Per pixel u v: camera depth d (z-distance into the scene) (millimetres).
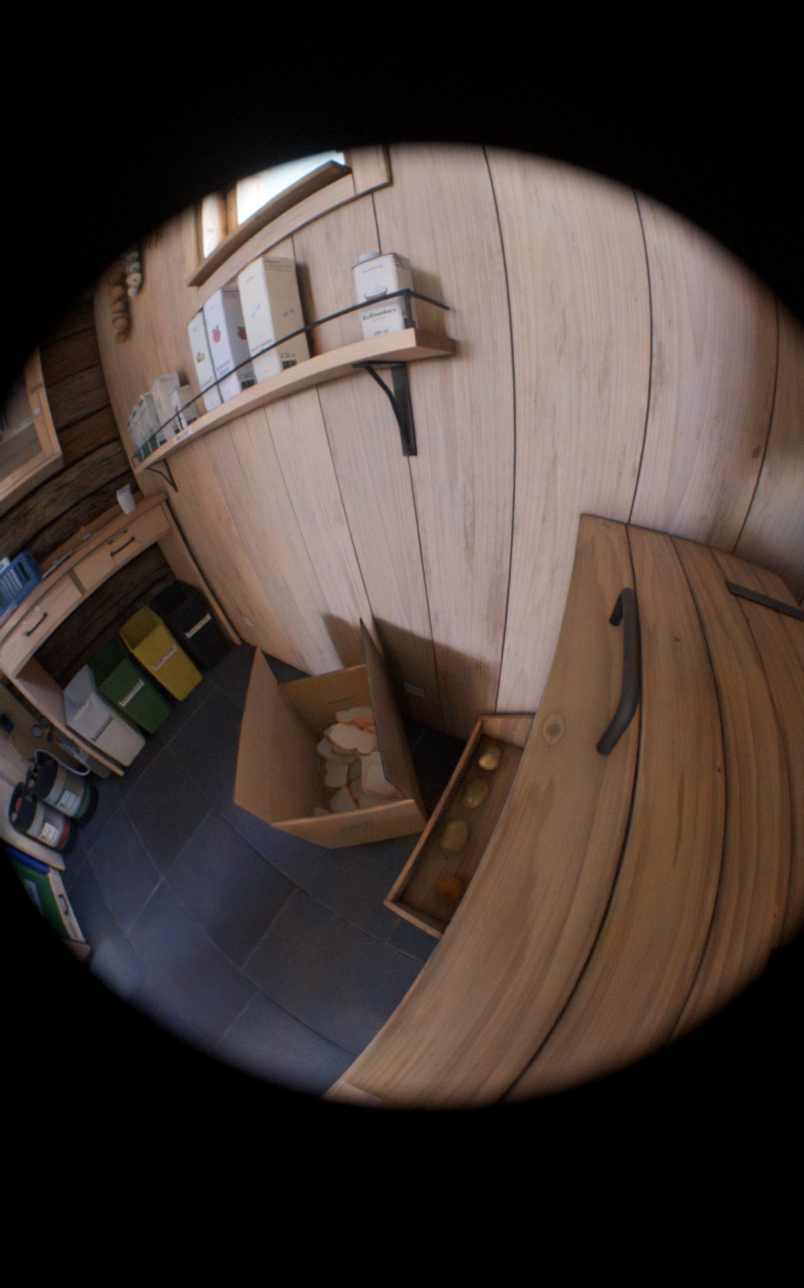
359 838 702
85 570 664
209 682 1301
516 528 435
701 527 286
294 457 526
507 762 778
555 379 269
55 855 412
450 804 710
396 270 179
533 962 71
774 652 156
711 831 90
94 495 815
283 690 824
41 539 599
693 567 256
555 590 473
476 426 356
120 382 561
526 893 97
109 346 429
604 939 71
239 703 1193
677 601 219
